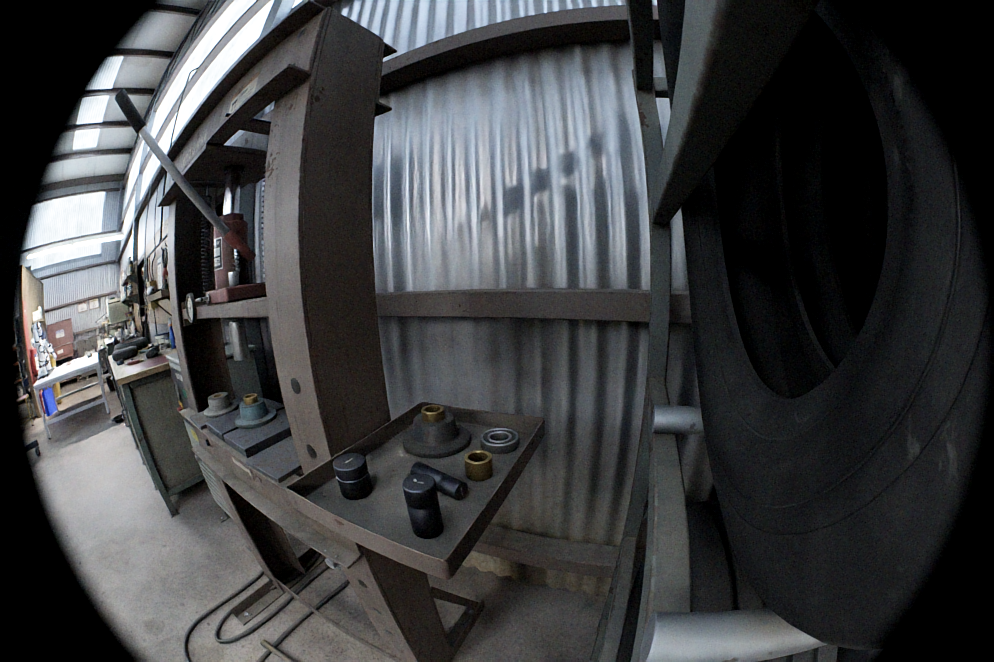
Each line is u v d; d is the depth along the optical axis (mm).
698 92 108
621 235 767
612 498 918
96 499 824
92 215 3103
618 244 780
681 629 114
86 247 3152
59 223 1998
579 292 735
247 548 1099
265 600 836
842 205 321
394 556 291
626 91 677
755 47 60
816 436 95
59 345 2497
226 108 403
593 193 767
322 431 431
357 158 446
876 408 52
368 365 518
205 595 721
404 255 1011
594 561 889
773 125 262
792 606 75
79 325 3231
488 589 1093
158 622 421
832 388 106
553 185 806
